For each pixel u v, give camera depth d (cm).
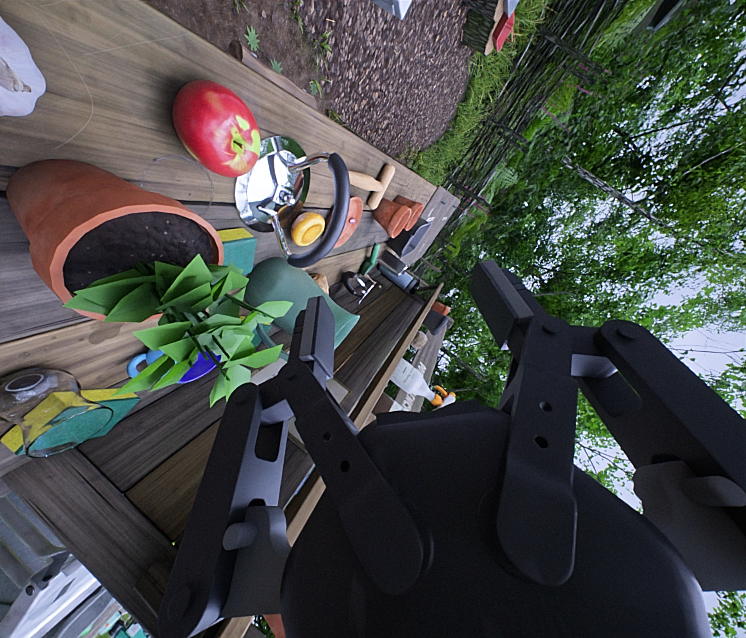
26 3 13.2
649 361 6.2
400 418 6.8
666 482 5.2
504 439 5.8
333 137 39.0
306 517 31.0
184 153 23.7
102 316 17.9
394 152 236.0
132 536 31.5
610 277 1112.6
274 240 43.7
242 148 22.5
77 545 29.1
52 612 58.6
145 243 17.7
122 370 34.7
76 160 18.3
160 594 26.2
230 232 33.0
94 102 17.2
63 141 17.2
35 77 12.8
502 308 8.8
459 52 214.2
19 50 12.0
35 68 12.9
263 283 42.8
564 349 6.9
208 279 16.6
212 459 6.9
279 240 38.4
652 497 5.4
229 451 7.0
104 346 30.0
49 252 13.7
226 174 23.8
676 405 5.5
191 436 44.0
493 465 5.5
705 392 5.5
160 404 45.2
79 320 25.7
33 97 13.2
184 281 16.0
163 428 42.9
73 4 14.3
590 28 287.2
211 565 5.3
